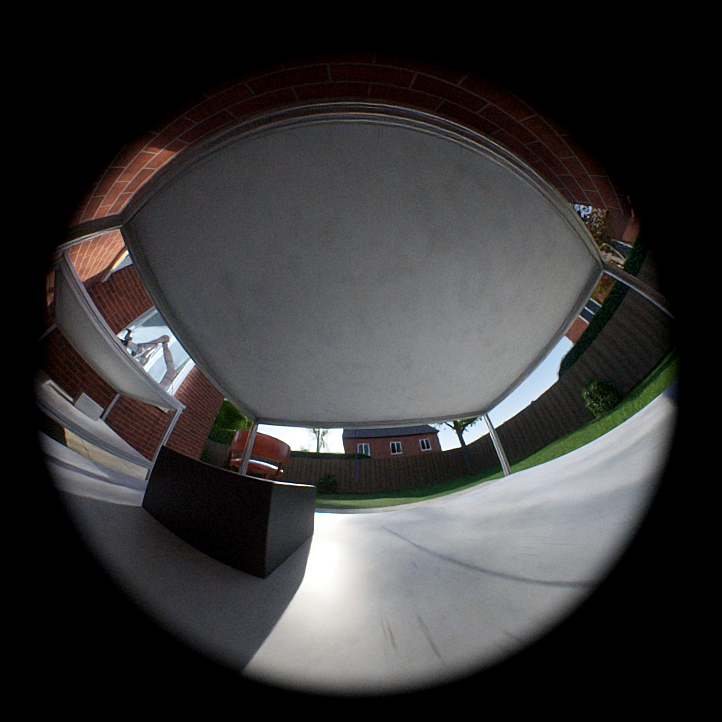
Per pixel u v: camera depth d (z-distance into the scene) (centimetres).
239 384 64.8
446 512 38.2
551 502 10.7
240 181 13.1
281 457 120.4
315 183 17.0
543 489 17.9
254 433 88.2
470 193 15.7
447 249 26.9
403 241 26.8
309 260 29.8
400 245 27.5
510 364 58.3
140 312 90.1
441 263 29.7
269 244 25.5
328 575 11.1
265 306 37.5
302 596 6.2
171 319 32.1
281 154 11.0
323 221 23.4
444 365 58.0
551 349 44.3
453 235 24.1
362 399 75.3
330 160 13.5
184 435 174.0
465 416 96.7
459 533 19.1
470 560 9.2
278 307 38.2
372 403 78.6
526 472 45.7
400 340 48.5
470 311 39.2
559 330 37.9
